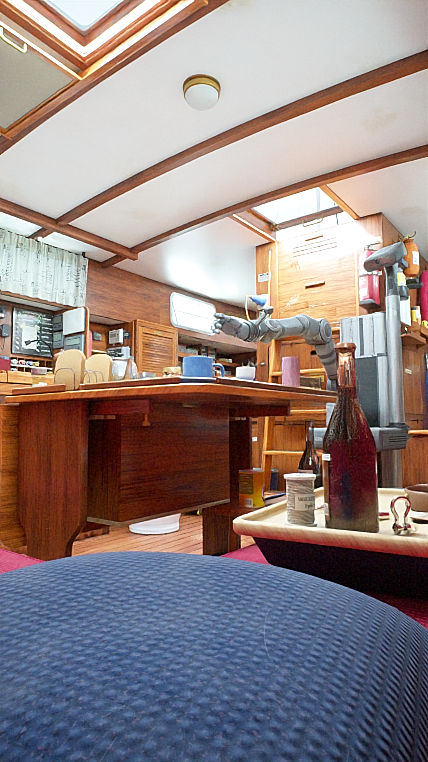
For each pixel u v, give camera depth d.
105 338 3.806
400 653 0.264
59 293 3.145
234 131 2.062
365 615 0.286
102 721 0.167
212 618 0.249
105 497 1.303
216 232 3.169
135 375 1.441
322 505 0.771
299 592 0.292
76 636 0.224
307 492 0.663
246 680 0.195
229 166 2.383
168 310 4.066
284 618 0.256
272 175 2.469
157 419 1.395
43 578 0.292
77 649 0.212
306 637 0.240
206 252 3.494
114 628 0.233
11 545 1.316
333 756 0.168
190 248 3.405
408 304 3.067
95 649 0.212
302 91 1.829
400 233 3.199
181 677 0.192
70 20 1.594
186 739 0.161
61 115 1.976
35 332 3.221
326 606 0.281
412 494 0.773
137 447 1.325
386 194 2.655
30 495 1.282
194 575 0.302
